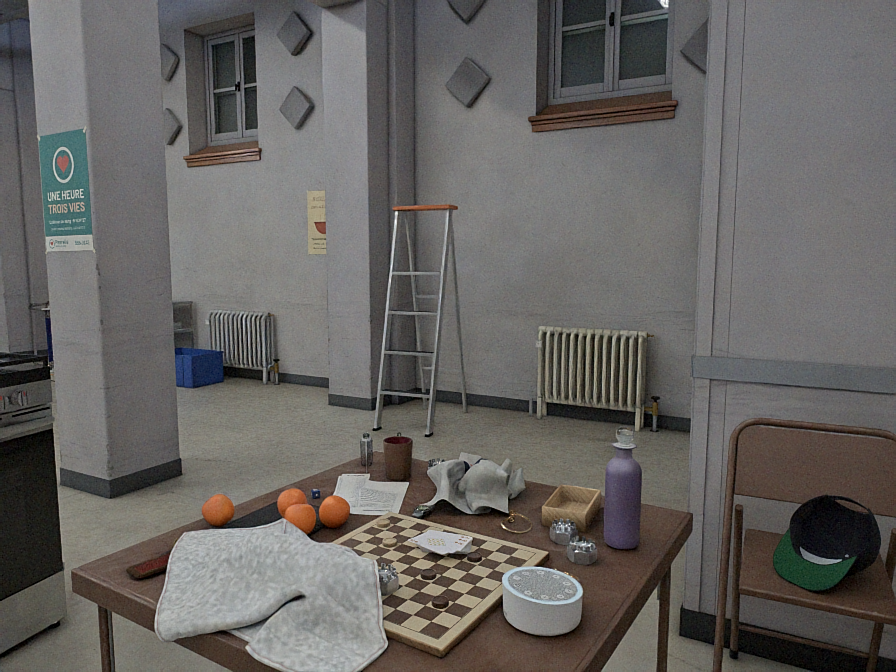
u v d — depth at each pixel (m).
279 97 6.451
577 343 5.139
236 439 4.660
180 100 7.135
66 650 2.151
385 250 5.583
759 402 2.039
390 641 0.940
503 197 5.396
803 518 1.704
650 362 4.946
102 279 3.401
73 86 3.314
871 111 1.824
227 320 6.874
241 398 6.028
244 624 0.958
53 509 2.234
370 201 5.359
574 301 5.189
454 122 5.545
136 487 3.639
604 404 4.989
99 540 2.991
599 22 5.145
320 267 6.415
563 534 1.256
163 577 1.130
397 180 5.553
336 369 5.676
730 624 2.143
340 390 5.678
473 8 5.281
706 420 2.117
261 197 6.700
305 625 0.940
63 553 2.859
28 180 8.264
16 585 2.120
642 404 4.891
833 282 1.909
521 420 5.197
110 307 3.448
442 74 5.555
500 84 5.309
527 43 5.164
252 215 6.787
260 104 6.581
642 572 1.146
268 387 6.542
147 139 3.578
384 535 1.270
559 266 5.220
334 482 1.608
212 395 6.162
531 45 5.150
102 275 3.399
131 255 3.535
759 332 2.019
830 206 1.894
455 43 5.467
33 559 2.172
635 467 1.218
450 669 0.876
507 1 5.210
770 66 1.932
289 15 6.190
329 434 4.790
